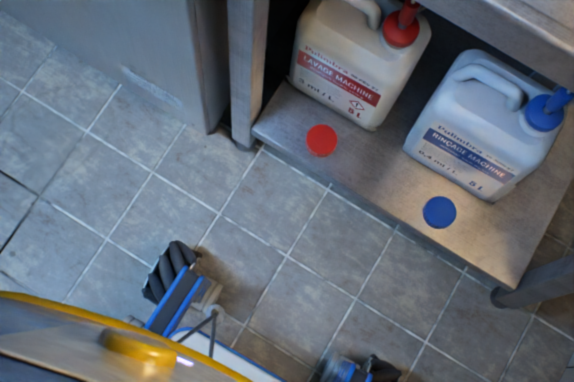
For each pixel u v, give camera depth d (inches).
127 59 47.17
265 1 37.03
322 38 44.67
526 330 56.61
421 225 51.48
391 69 44.25
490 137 43.79
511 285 50.86
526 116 42.73
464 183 50.92
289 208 57.69
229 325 55.32
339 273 56.72
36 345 9.76
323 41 44.79
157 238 56.52
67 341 10.85
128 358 11.08
